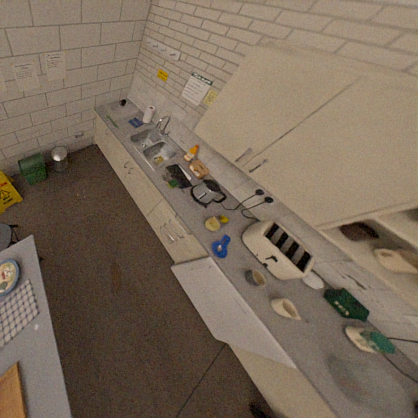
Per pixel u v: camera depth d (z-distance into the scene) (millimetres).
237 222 1389
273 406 1164
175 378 1330
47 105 1954
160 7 1675
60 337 1437
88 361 1360
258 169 1041
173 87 1813
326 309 1049
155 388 1292
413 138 590
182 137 1887
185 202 1481
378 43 759
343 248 817
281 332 966
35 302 1096
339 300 1021
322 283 1087
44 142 2343
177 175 1663
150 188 1759
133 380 1311
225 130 1149
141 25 1882
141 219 2165
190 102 1682
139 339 1459
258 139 996
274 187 994
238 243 1279
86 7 1471
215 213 1430
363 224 830
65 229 2025
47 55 1572
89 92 2152
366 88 642
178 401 1259
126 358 1383
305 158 844
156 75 1975
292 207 946
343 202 775
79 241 1946
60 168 2490
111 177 2571
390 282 733
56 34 1493
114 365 1354
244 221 1399
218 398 1280
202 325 1543
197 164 1680
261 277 1087
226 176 1562
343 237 853
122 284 1706
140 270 1796
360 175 712
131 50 2045
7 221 2044
